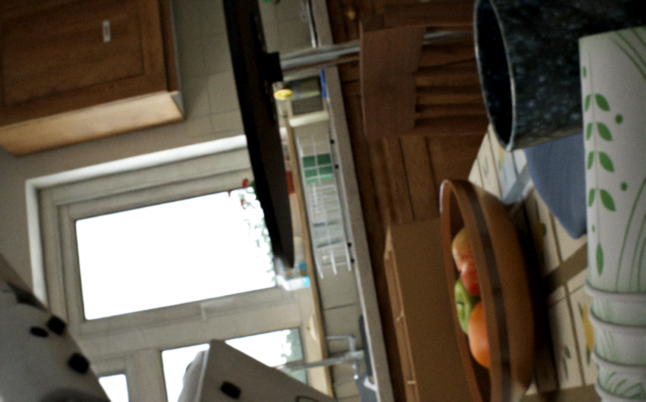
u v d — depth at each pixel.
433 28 0.997
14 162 3.162
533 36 0.406
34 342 0.152
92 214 3.275
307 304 3.118
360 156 2.470
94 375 0.154
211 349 0.193
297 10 3.230
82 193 3.260
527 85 0.408
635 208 0.346
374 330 2.315
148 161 3.209
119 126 3.067
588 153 0.370
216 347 0.197
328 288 2.983
